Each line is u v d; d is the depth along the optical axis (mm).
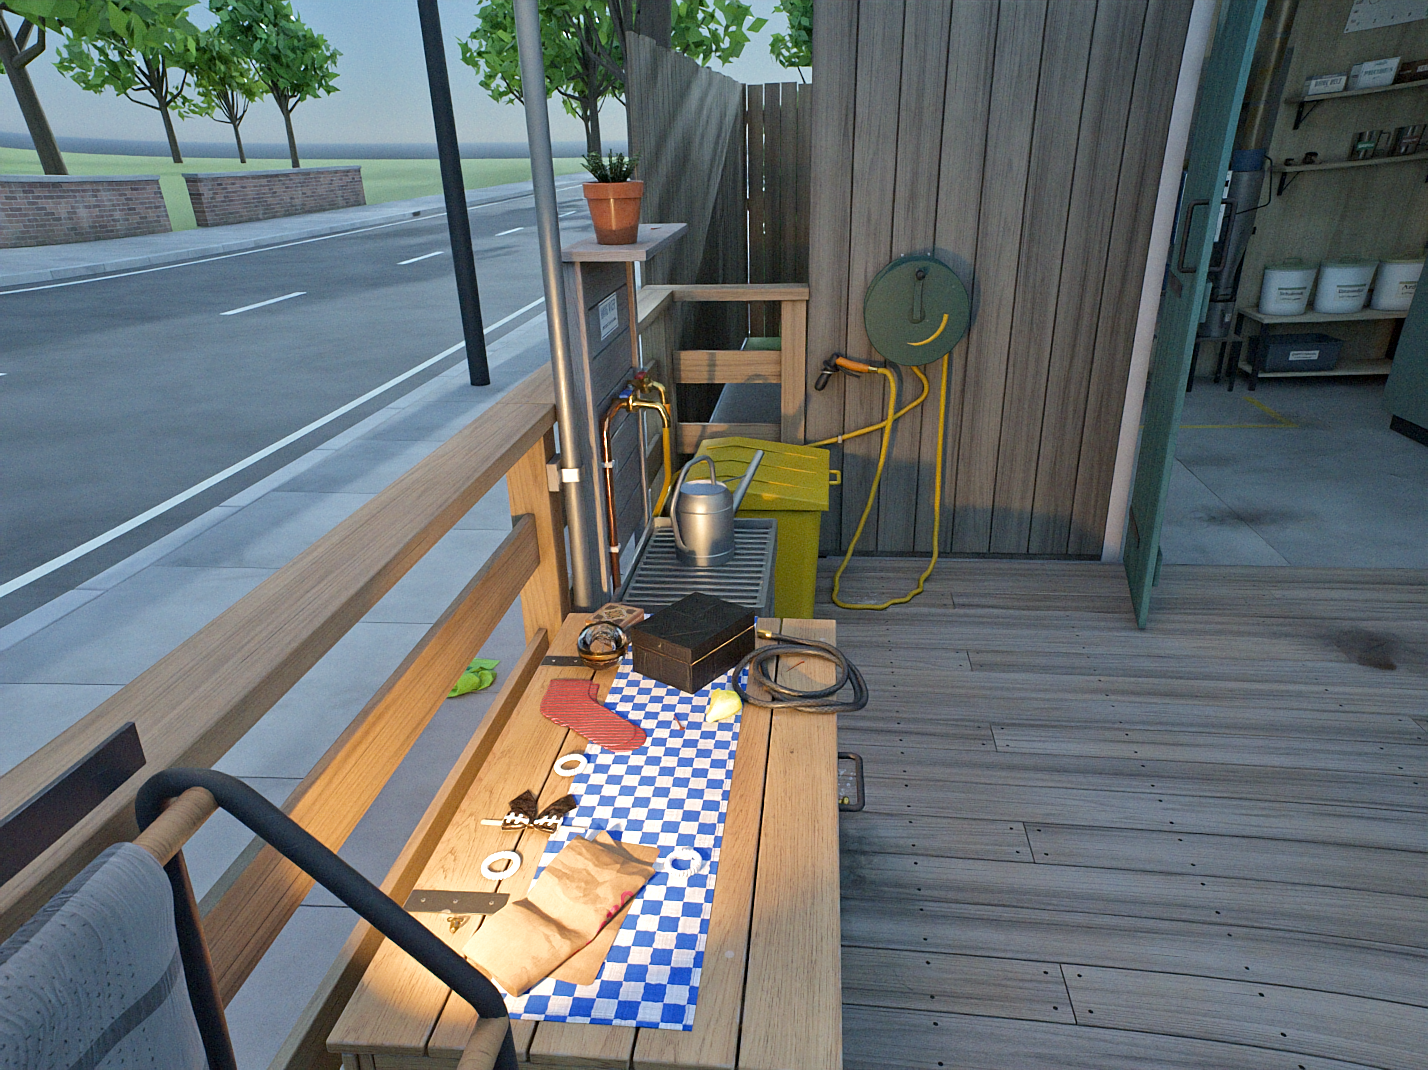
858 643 3249
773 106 7408
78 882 685
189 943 867
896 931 2087
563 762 1637
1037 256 3406
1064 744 2698
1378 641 3201
